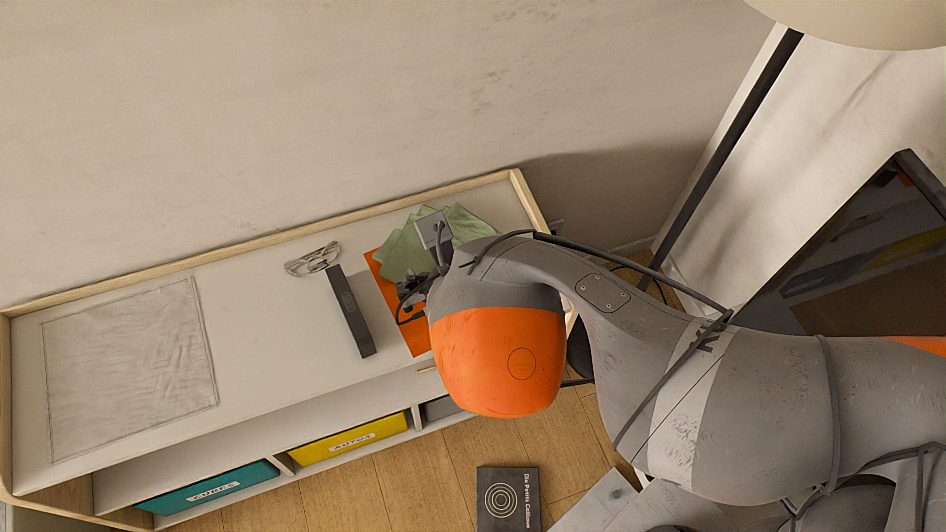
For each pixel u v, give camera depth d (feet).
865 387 1.410
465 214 4.105
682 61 4.014
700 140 4.962
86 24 2.491
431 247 2.405
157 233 3.673
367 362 3.670
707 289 5.690
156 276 3.902
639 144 4.692
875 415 1.398
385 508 5.195
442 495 5.252
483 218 4.165
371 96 3.330
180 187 3.418
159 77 2.799
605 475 5.319
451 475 5.330
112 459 3.386
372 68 3.170
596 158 4.648
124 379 3.592
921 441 1.362
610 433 1.640
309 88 3.140
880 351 1.451
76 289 3.768
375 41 3.034
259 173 3.536
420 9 2.967
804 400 1.422
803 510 1.830
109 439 3.433
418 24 3.037
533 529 5.088
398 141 3.712
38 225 3.306
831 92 3.760
